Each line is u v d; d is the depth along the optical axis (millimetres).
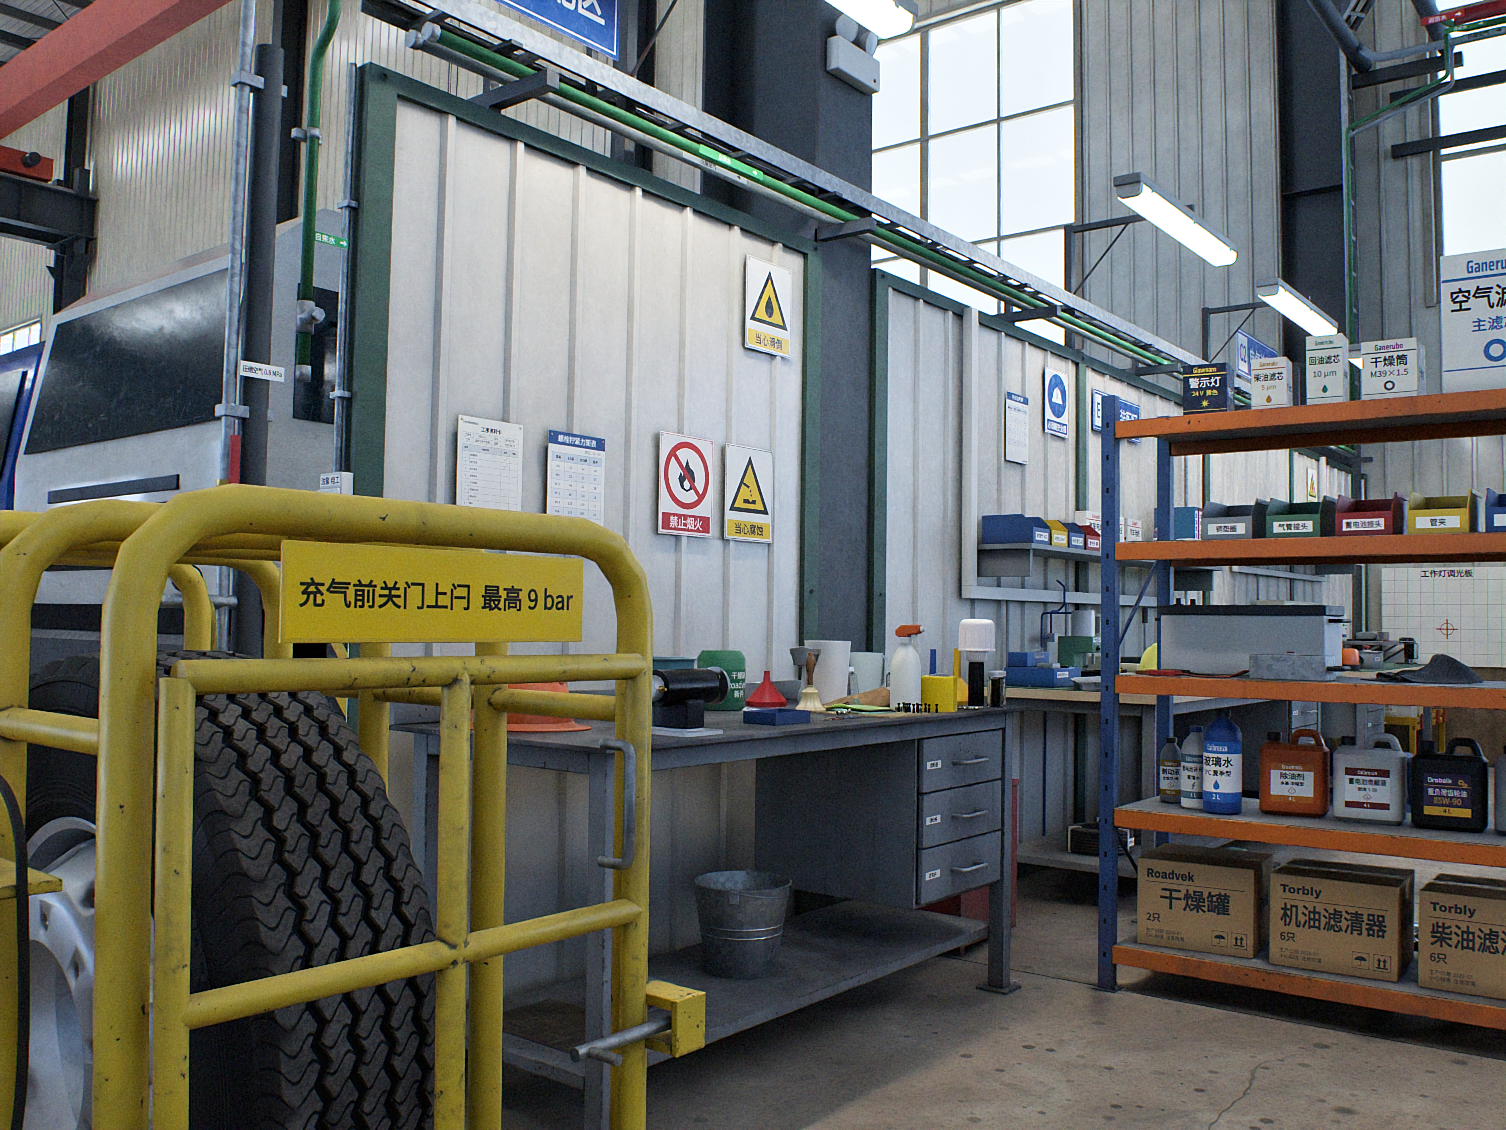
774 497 4150
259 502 1211
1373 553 3362
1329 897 3466
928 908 4222
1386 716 9192
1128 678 3775
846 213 4298
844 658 3805
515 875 3282
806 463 4281
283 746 1552
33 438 6830
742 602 4033
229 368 2571
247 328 2603
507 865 3262
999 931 3771
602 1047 1470
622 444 3619
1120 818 3771
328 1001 1393
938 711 3554
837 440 4462
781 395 4211
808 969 3292
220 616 2549
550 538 1506
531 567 1461
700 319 3894
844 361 4505
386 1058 1446
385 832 1553
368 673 1251
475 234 3211
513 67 3145
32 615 6743
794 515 4257
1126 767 6454
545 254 3397
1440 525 3323
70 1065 1865
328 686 1220
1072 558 5759
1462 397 3240
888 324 4710
